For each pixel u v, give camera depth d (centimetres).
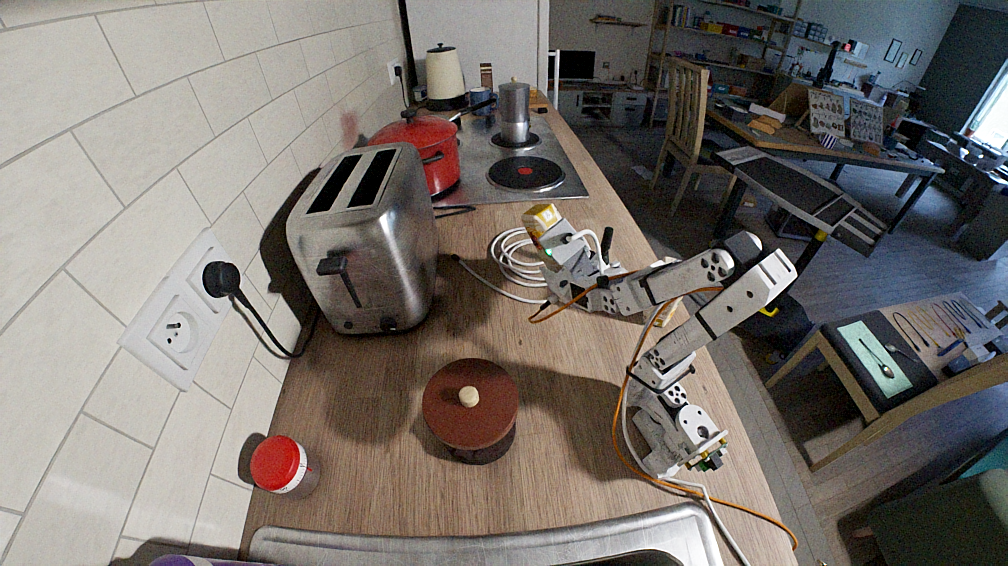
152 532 17.0
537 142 90.4
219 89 28.7
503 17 117.6
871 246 85.8
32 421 10.7
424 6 111.5
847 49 276.5
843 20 260.5
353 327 43.8
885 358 81.2
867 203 246.7
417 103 133.7
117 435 16.4
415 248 41.2
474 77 136.5
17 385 10.2
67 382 13.4
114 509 14.6
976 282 160.2
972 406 96.8
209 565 16.0
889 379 75.6
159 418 20.7
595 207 67.5
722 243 19.0
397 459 34.2
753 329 137.0
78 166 14.5
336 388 40.5
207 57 26.0
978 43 200.6
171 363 22.2
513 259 55.5
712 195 243.9
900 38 259.8
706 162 189.4
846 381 85.5
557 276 40.0
